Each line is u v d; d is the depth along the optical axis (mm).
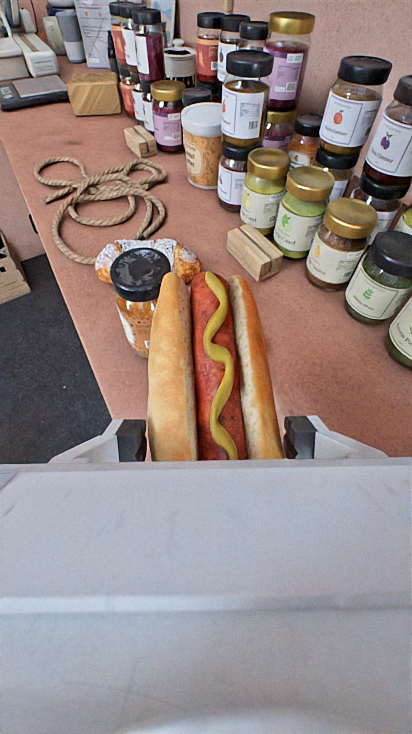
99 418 1291
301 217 363
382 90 475
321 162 420
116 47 623
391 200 395
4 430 1256
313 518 60
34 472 76
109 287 381
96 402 1335
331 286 373
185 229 456
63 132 664
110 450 111
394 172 342
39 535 57
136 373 308
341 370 314
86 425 1273
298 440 115
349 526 58
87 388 1374
